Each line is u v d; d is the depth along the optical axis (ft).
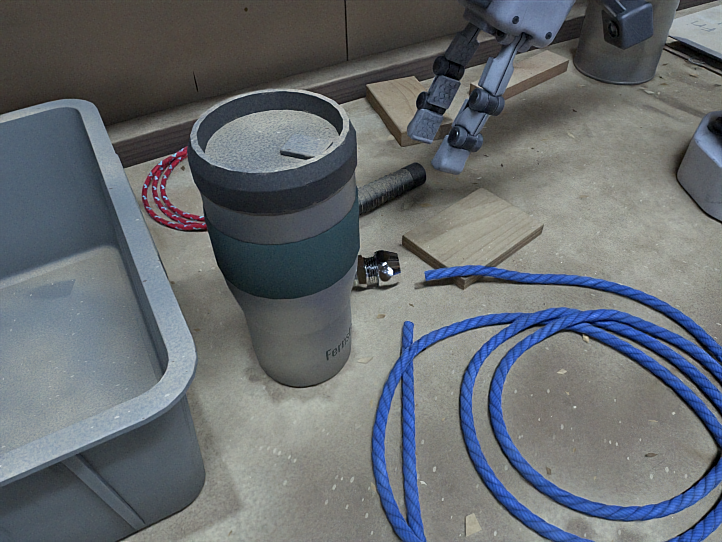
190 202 1.728
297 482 1.101
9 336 1.353
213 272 1.513
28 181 1.372
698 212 1.652
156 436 0.826
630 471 1.100
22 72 1.651
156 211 1.701
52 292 1.454
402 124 1.900
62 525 0.872
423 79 2.262
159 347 1.059
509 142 1.928
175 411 0.829
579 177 1.782
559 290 1.444
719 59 2.302
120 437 0.780
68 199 1.446
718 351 1.261
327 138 0.935
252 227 0.884
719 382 1.238
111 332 1.357
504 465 1.117
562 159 1.852
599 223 1.624
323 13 2.008
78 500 0.843
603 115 2.046
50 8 1.583
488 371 1.275
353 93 2.140
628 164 1.828
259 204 0.842
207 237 1.613
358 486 1.093
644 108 2.079
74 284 1.473
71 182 1.426
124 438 0.787
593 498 1.065
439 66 1.226
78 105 1.311
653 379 1.249
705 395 1.216
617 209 1.667
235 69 1.980
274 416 1.205
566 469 1.107
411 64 2.186
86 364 1.291
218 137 0.945
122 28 1.714
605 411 1.196
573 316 1.311
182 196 1.750
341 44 2.123
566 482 1.089
